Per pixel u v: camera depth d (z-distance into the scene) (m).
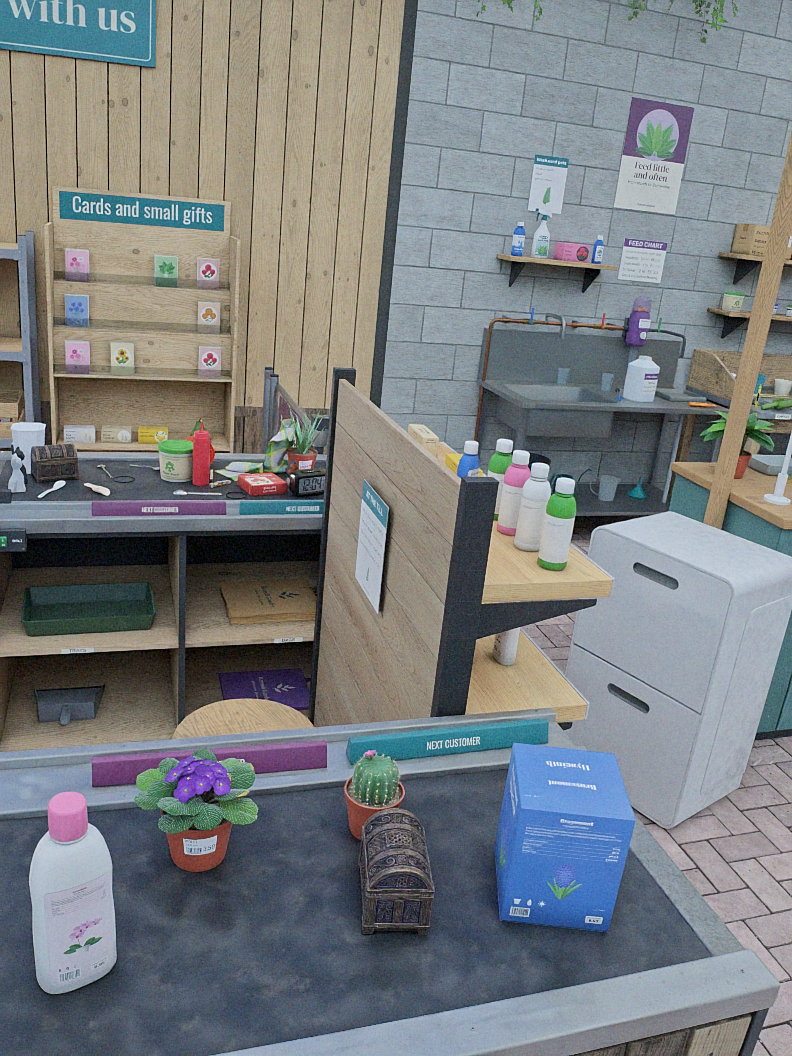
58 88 3.982
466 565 1.533
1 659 2.672
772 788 2.970
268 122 4.298
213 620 2.764
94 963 0.993
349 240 4.628
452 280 4.870
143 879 1.168
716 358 5.256
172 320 4.383
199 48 4.090
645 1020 1.024
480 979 1.066
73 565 3.043
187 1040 0.947
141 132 4.151
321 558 2.559
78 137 4.081
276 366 4.761
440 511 1.633
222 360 4.431
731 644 2.472
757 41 4.868
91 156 4.126
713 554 2.573
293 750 1.434
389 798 1.269
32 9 3.826
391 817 1.182
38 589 2.732
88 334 4.197
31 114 3.989
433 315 4.913
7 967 1.011
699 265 5.283
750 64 4.906
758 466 3.406
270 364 4.747
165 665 3.144
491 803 1.397
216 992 1.011
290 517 2.541
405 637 1.847
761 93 4.990
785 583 2.561
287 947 1.084
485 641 1.979
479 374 5.105
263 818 1.310
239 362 4.695
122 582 2.961
